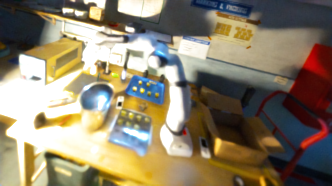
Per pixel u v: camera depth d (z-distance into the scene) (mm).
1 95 858
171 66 651
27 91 925
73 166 796
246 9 1095
